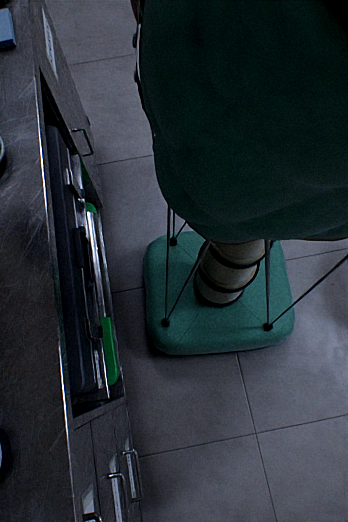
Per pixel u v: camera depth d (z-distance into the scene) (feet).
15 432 1.555
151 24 0.614
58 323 1.703
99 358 2.807
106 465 2.515
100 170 5.154
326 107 0.493
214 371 4.266
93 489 2.104
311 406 4.118
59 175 2.714
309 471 3.917
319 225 0.965
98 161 5.201
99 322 2.900
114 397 3.837
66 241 2.547
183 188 0.936
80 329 2.374
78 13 6.108
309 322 4.411
